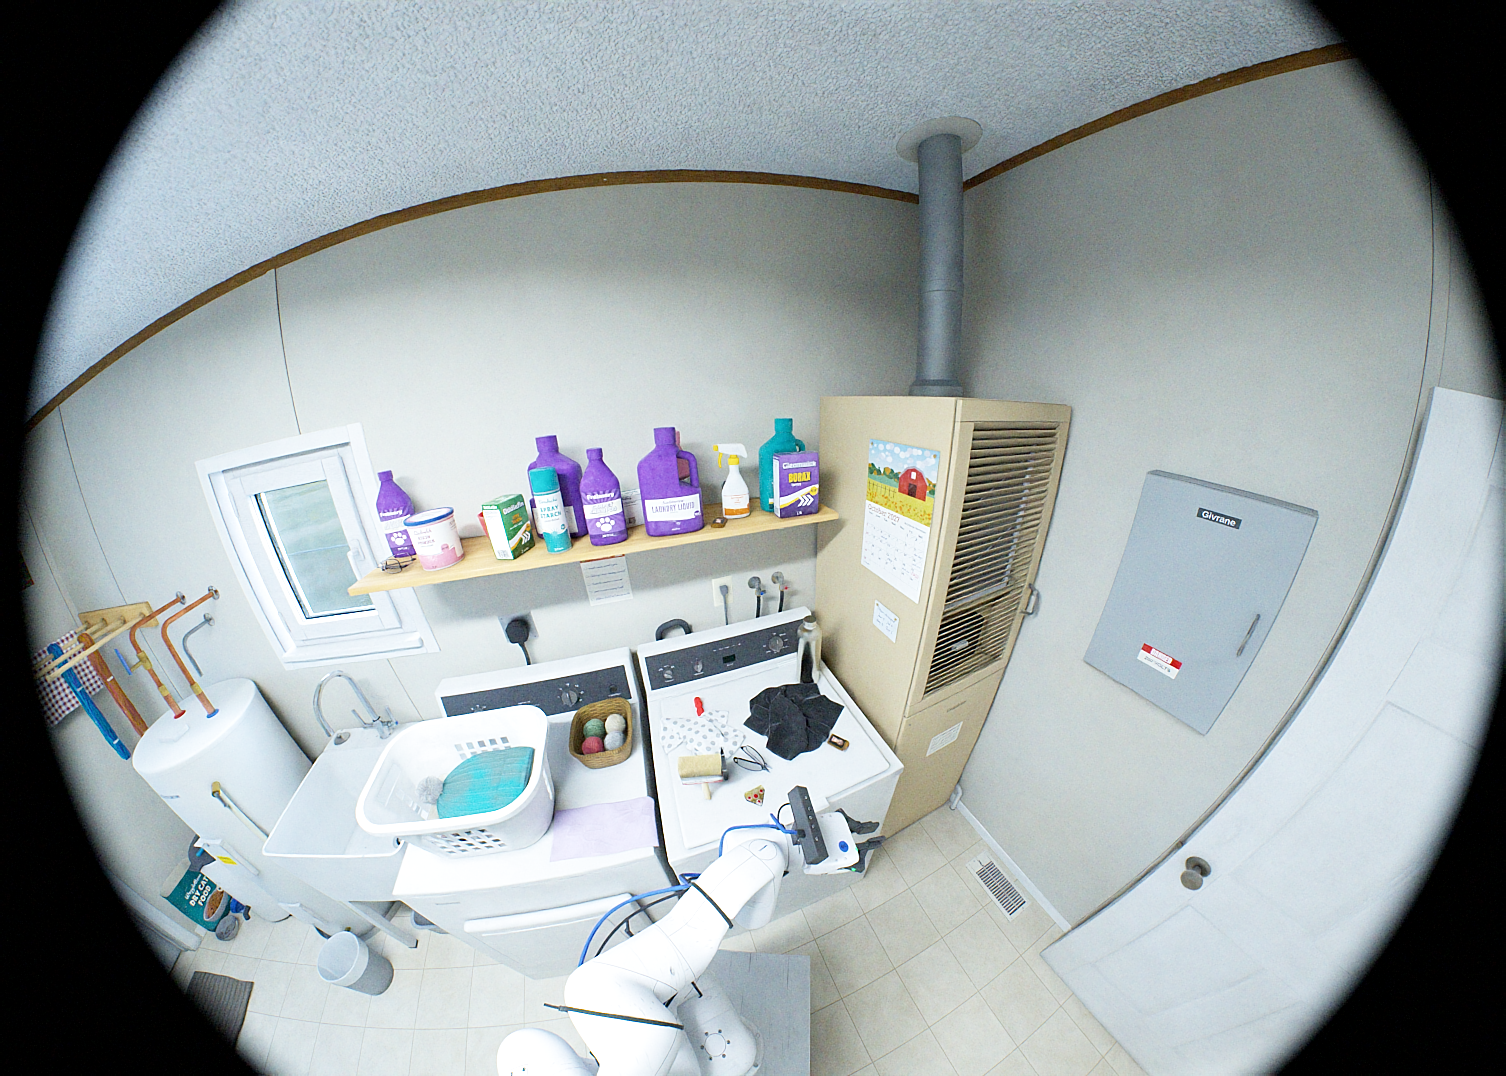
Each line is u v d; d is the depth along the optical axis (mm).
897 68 499
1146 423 686
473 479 905
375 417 748
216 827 385
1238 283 423
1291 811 291
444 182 585
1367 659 225
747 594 1372
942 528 773
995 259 975
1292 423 391
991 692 1163
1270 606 417
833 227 1043
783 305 1075
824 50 454
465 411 845
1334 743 252
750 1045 290
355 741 860
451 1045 477
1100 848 787
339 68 205
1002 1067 487
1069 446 893
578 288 858
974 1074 491
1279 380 399
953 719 1111
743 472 1209
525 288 807
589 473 810
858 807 886
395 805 562
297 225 448
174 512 497
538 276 809
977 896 1055
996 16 332
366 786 519
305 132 266
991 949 856
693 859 694
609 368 957
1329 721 268
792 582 1433
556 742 959
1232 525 485
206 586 592
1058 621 983
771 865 407
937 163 742
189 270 315
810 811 508
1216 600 520
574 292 857
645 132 643
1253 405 457
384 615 897
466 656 1038
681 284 951
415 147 444
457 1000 622
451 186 611
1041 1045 511
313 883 500
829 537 1286
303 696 819
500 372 851
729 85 538
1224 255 429
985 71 474
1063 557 954
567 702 1035
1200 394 557
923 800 1302
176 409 444
